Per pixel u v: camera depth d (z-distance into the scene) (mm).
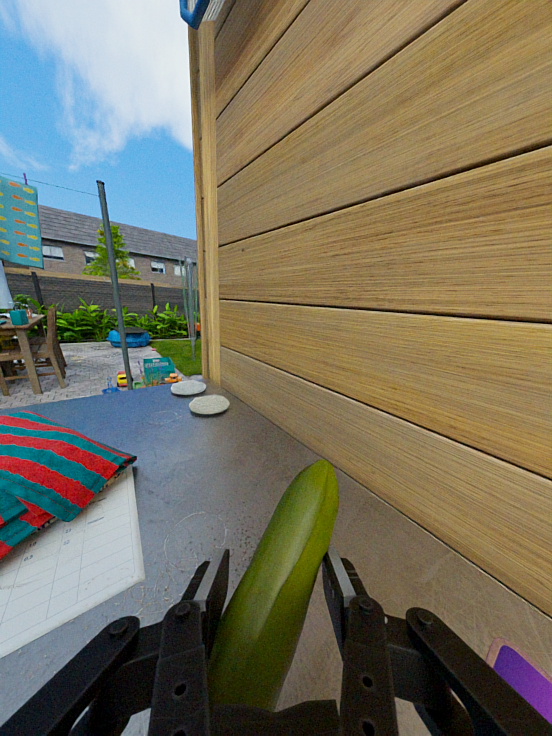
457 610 198
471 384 219
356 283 296
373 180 261
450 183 210
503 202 186
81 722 66
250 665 87
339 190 295
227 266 547
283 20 324
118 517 259
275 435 441
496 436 210
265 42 356
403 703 149
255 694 84
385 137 245
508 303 192
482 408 215
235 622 96
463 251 209
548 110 162
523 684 160
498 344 200
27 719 52
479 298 206
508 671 165
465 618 193
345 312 315
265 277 440
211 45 468
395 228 251
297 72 319
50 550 221
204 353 728
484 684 59
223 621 99
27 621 173
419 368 252
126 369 2245
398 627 81
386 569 226
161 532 246
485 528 227
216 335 652
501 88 178
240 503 288
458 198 207
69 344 4692
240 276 509
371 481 321
